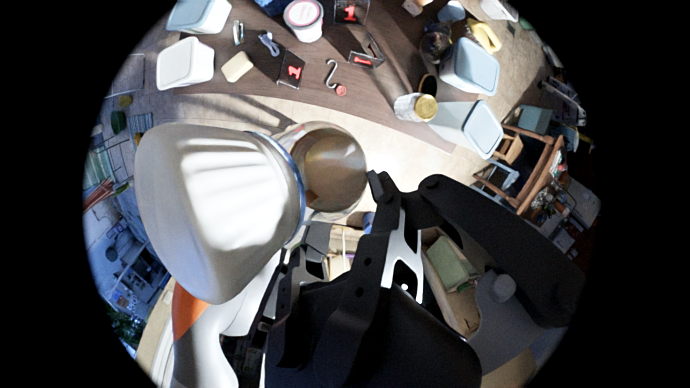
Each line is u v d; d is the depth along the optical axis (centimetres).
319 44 27.4
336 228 177.0
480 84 24.9
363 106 38.6
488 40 18.4
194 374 7.3
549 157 52.7
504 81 73.7
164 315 47.9
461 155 126.9
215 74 27.2
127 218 143.0
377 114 40.1
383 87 35.3
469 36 21.5
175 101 72.3
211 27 15.2
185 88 26.5
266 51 26.7
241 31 20.9
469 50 19.6
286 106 96.5
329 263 139.0
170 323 47.4
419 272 5.1
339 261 150.8
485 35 17.6
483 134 26.3
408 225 5.9
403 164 131.5
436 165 133.1
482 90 25.7
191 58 16.5
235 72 26.6
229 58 25.4
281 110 97.8
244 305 21.6
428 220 5.3
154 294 198.9
